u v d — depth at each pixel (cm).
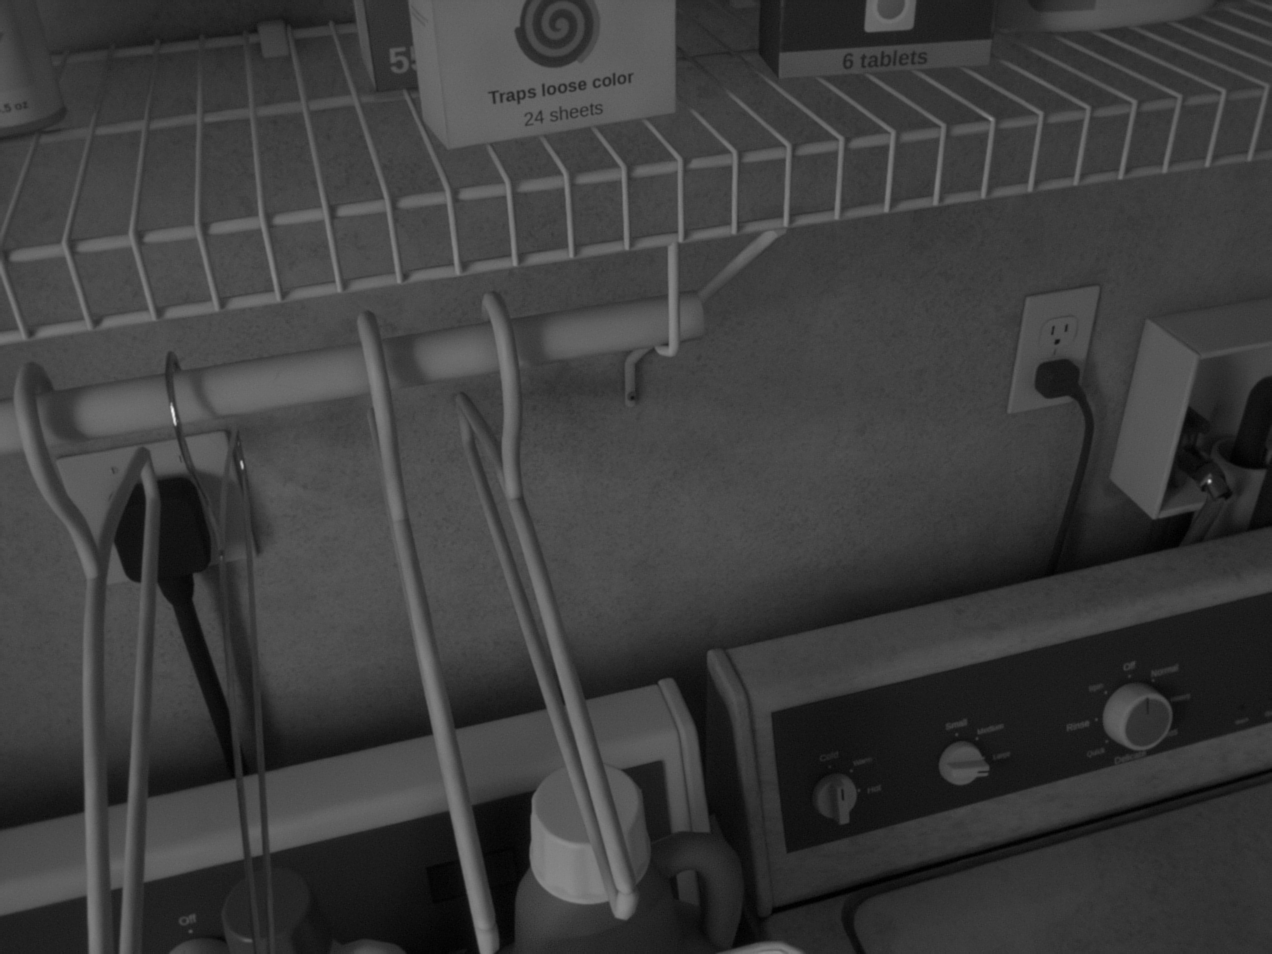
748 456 102.5
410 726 108.2
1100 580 103.3
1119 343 107.3
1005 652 98.6
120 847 83.0
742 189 88.9
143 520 84.8
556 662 57.6
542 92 55.1
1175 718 104.2
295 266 82.6
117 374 83.1
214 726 98.1
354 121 78.5
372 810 85.8
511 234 53.3
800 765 95.7
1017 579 120.4
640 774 90.1
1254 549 106.1
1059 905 96.0
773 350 97.4
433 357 57.7
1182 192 100.3
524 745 89.8
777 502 106.1
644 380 95.5
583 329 59.2
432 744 90.1
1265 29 94.0
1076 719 101.5
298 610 98.0
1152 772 104.9
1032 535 117.5
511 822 88.4
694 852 75.7
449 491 95.9
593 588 105.5
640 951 75.8
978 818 101.2
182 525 85.9
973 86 89.6
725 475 102.9
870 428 104.6
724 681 94.5
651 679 113.5
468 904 89.0
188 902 83.5
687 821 92.3
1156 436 108.0
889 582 115.5
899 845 99.8
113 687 97.0
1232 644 104.0
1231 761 106.8
